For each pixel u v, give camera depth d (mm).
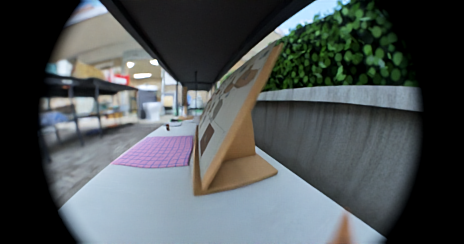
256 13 190
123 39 1546
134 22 145
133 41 1839
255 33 271
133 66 3028
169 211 87
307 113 339
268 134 596
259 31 250
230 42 369
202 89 2088
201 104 1577
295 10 144
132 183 110
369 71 118
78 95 556
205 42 364
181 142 317
